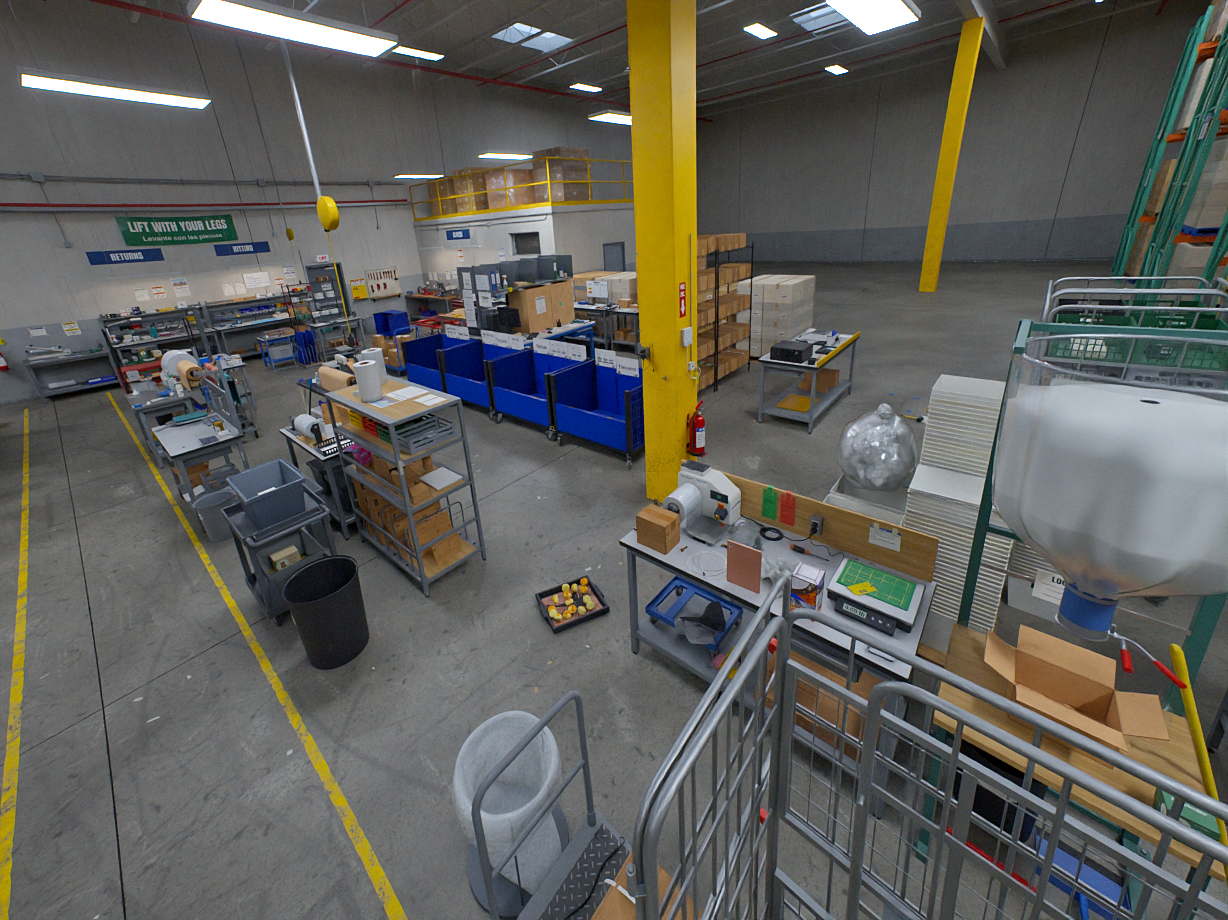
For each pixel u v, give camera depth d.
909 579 2.405
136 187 10.981
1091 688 1.945
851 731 2.419
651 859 0.846
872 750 1.119
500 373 7.142
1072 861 2.180
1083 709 1.983
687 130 3.906
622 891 1.845
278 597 3.805
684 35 3.680
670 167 3.849
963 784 1.056
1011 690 1.953
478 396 7.391
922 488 2.774
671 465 4.703
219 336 12.470
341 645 3.299
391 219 15.216
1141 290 3.512
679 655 2.982
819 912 1.451
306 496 3.996
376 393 3.911
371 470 4.349
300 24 3.377
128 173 10.864
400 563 4.118
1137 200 13.762
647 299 4.356
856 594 2.330
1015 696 1.934
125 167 10.819
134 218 11.014
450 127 16.157
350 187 14.183
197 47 11.371
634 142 4.003
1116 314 3.650
